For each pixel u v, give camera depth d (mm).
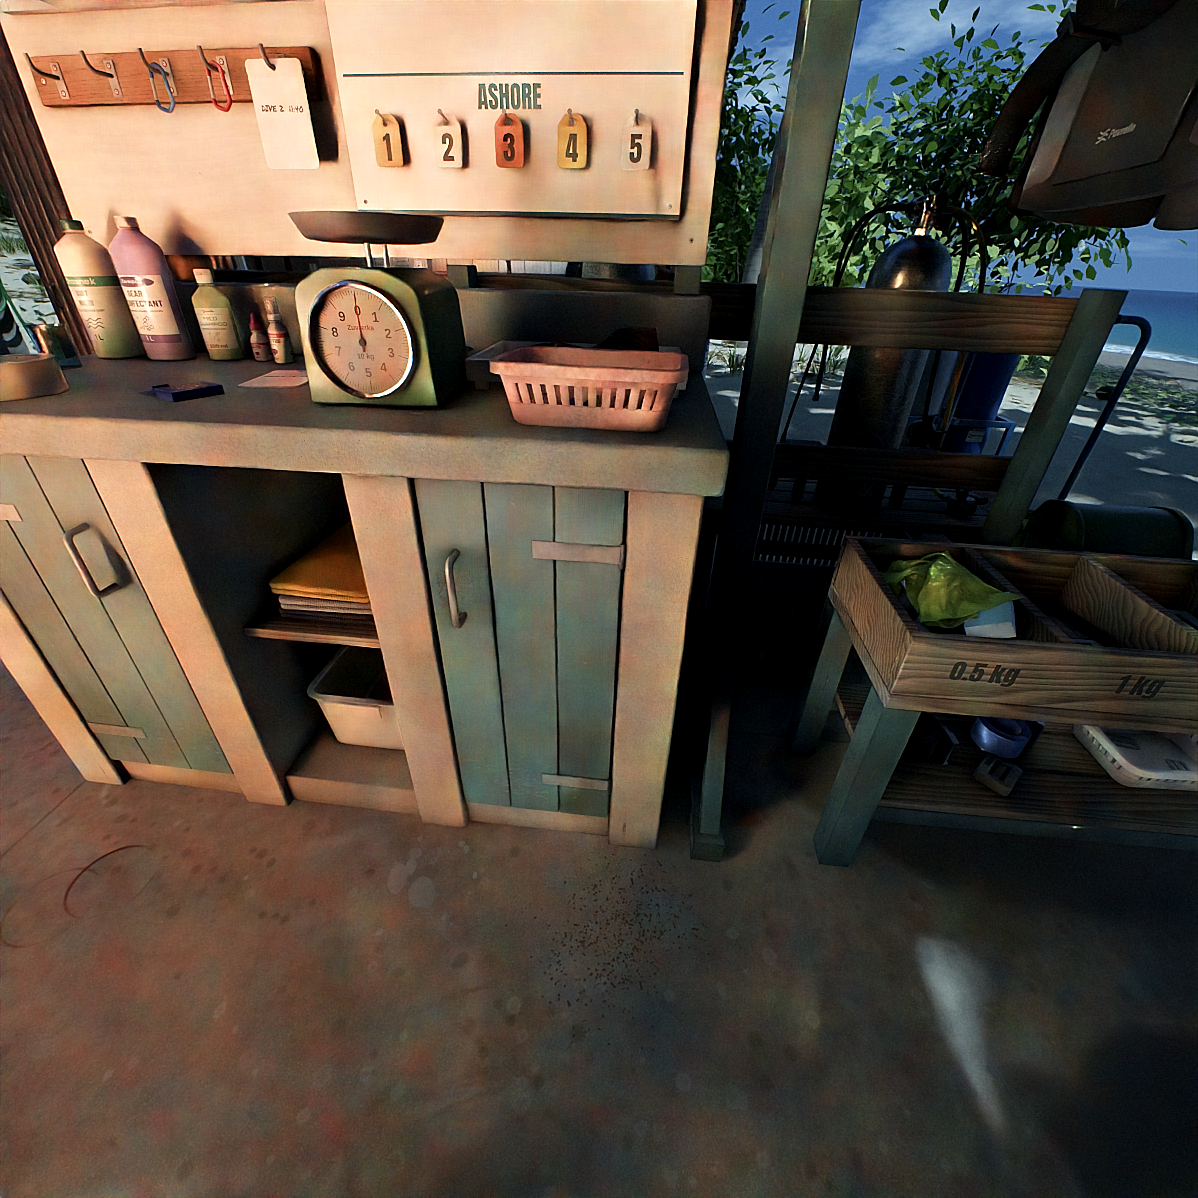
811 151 685
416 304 699
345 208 1024
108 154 1016
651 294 1042
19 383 778
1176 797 998
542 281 1256
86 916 957
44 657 1011
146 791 1188
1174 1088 782
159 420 699
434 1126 736
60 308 2802
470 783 1060
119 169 1028
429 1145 719
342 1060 795
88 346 2924
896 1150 724
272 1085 767
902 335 1232
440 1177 693
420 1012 851
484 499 747
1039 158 807
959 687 822
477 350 1125
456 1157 710
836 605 1103
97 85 946
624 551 749
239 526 960
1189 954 944
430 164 959
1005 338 1211
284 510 1078
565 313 1071
